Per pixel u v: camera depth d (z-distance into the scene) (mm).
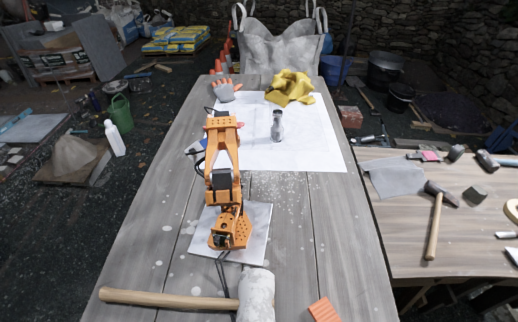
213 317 418
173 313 421
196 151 453
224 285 462
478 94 2752
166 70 3461
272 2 3986
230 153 382
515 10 2347
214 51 4111
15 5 4040
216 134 405
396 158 959
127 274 473
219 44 4435
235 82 1108
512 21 2417
